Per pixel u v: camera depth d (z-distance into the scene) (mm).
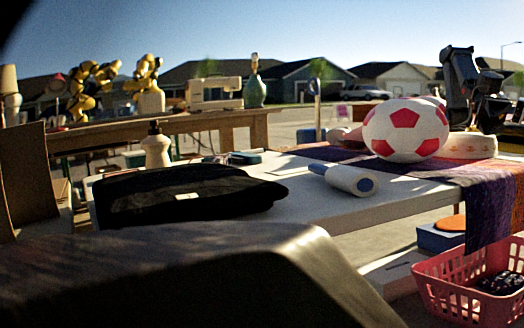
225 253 287
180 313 257
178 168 655
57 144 1461
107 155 5338
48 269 192
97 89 1878
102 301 203
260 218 571
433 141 948
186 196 494
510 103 1037
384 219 676
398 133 915
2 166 375
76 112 2085
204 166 678
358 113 2480
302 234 349
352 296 357
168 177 578
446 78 1345
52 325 163
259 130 2400
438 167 980
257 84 2308
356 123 10326
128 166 3871
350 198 695
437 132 946
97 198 481
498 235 925
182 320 258
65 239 244
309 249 342
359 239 2238
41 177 453
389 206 678
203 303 270
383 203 671
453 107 1391
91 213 541
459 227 1831
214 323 278
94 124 1757
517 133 1456
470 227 830
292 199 680
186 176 589
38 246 217
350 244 2159
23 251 201
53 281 181
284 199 679
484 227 874
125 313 218
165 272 247
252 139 2429
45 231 430
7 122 1327
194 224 329
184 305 259
